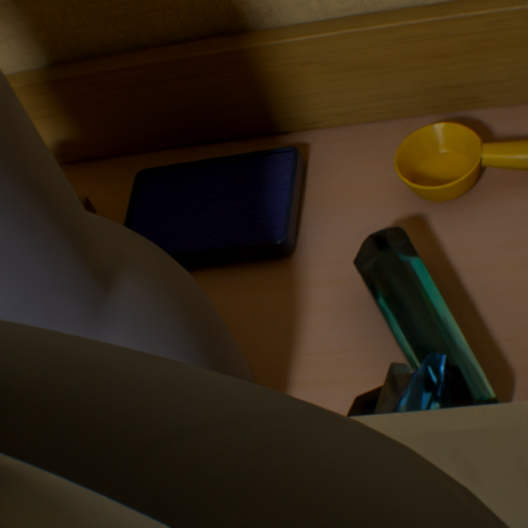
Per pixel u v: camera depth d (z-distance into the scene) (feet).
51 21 2.225
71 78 2.265
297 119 2.266
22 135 1.403
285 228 2.091
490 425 0.274
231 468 0.178
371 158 2.192
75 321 1.512
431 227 2.046
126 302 1.592
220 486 0.180
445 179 2.090
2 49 2.301
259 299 2.073
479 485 0.251
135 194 2.278
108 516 0.251
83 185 2.410
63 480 0.266
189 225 2.182
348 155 2.216
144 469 0.197
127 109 2.311
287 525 0.167
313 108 2.237
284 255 2.117
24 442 0.231
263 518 0.171
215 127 2.316
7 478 0.268
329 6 2.103
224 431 0.185
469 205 2.048
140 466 0.198
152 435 0.196
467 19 2.011
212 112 2.285
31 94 2.315
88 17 2.205
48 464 0.229
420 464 0.170
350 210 2.131
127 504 0.210
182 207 2.216
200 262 2.144
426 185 2.095
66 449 0.217
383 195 2.127
